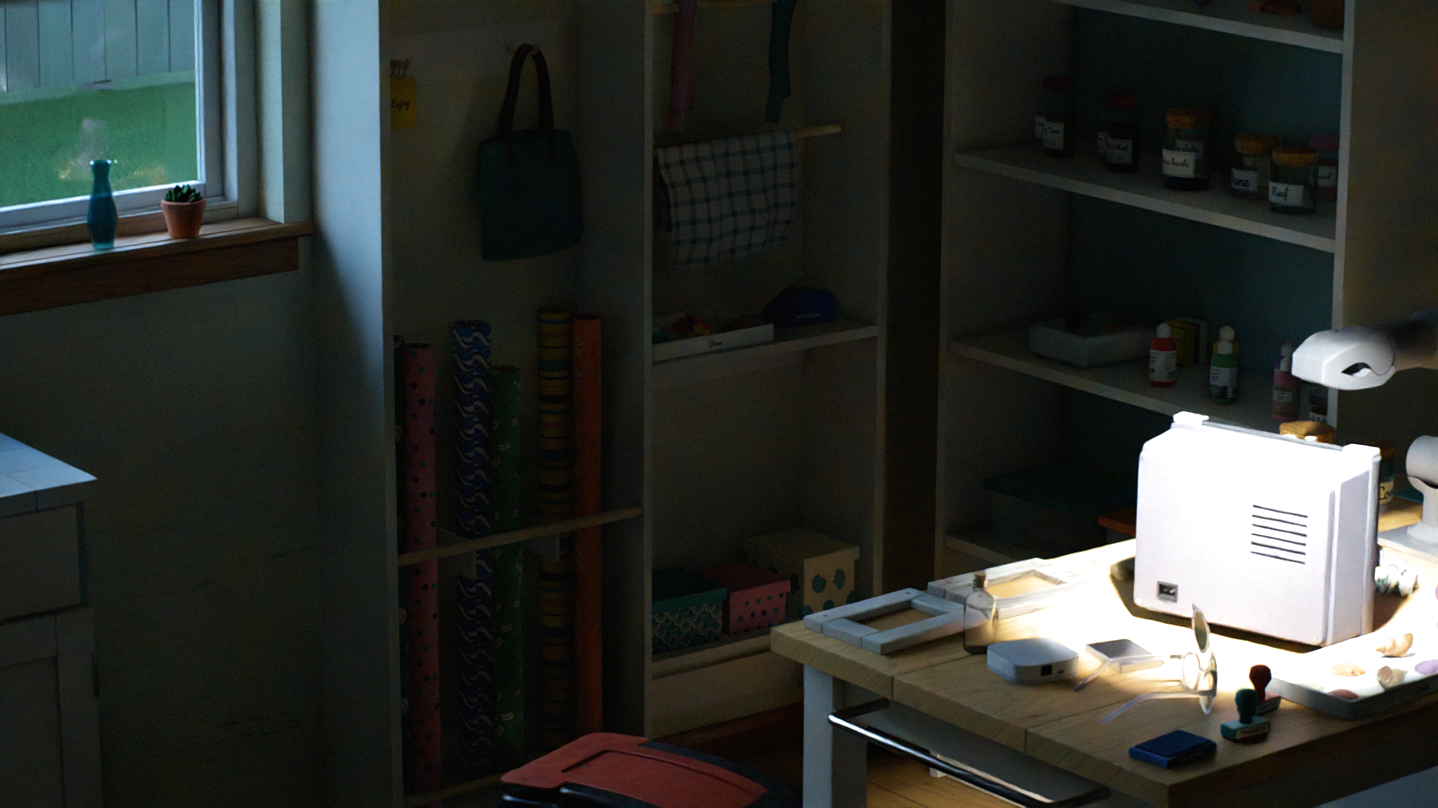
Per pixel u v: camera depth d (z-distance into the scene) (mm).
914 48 6176
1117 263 6010
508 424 5590
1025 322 6075
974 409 6040
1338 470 4410
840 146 5987
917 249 6277
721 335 5788
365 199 5333
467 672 5742
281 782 5644
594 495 5729
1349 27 5152
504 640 5680
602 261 5730
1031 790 4279
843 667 4432
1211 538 4484
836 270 6046
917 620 4555
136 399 5331
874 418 6027
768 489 6171
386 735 5526
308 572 5596
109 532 5348
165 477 5392
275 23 5367
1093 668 4392
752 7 5930
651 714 5843
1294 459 4457
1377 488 4452
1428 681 4290
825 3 5960
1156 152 5895
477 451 5647
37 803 4866
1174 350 5666
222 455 5450
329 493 5548
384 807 5566
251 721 5584
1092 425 6121
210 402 5416
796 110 6036
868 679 4396
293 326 5485
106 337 5276
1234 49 5717
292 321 5482
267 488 5515
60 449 5264
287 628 5592
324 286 5465
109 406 5303
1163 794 4008
